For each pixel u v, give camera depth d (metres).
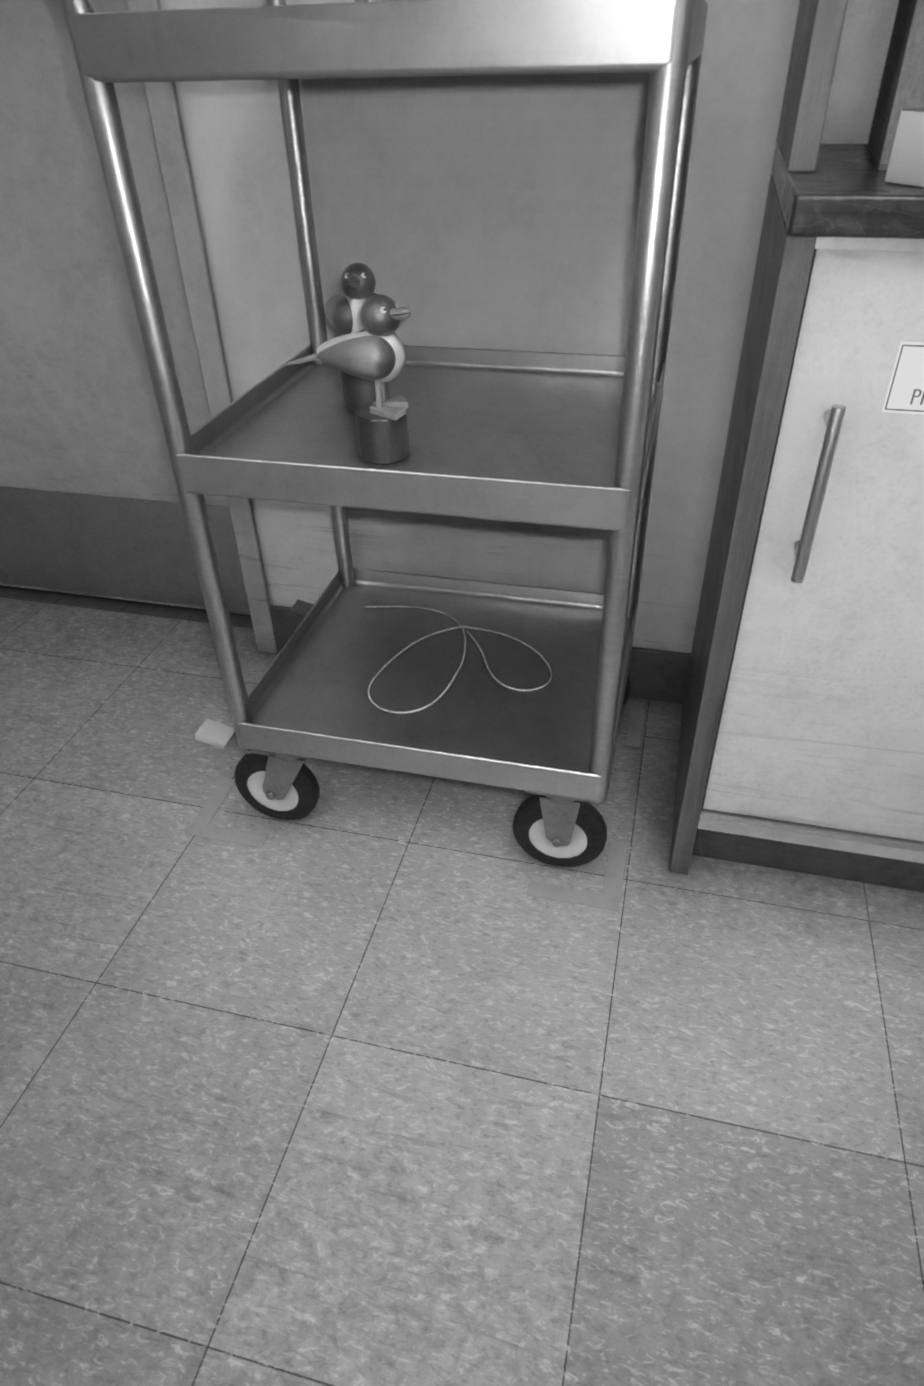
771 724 0.992
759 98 0.955
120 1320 0.771
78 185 1.275
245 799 1.244
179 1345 0.755
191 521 0.939
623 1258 0.801
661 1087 0.930
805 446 0.800
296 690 1.204
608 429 0.987
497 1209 0.837
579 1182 0.855
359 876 1.174
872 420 0.772
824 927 1.090
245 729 1.114
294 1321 0.767
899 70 0.731
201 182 1.149
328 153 1.092
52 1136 0.903
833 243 0.694
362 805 1.282
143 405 1.470
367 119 1.059
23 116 1.236
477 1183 0.856
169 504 1.578
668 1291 0.779
